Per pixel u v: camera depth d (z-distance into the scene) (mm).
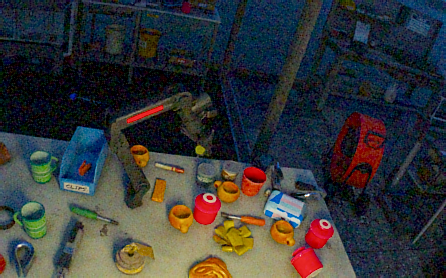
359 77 4601
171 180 1521
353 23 4462
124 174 1476
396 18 4458
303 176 1777
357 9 4161
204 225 1359
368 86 4606
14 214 1052
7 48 3303
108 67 4060
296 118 4138
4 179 1254
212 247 1279
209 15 3631
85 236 1168
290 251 1349
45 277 986
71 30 3342
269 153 3408
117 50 3730
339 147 3339
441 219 2569
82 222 1213
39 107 3095
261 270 1242
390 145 4210
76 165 1435
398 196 3186
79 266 1063
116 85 3760
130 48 3995
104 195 1350
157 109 1113
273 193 1539
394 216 2898
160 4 3584
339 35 4427
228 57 4527
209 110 1258
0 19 3084
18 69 3554
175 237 1275
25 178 1296
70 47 3450
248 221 1408
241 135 3574
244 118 3837
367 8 4331
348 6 4128
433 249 2782
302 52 2369
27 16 3136
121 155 1149
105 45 3706
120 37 3645
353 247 2621
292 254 1275
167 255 1200
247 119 3835
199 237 1303
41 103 3154
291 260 1251
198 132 1248
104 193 1358
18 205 1179
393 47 4569
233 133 3543
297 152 3544
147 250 1159
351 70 4737
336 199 3071
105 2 3270
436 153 2517
